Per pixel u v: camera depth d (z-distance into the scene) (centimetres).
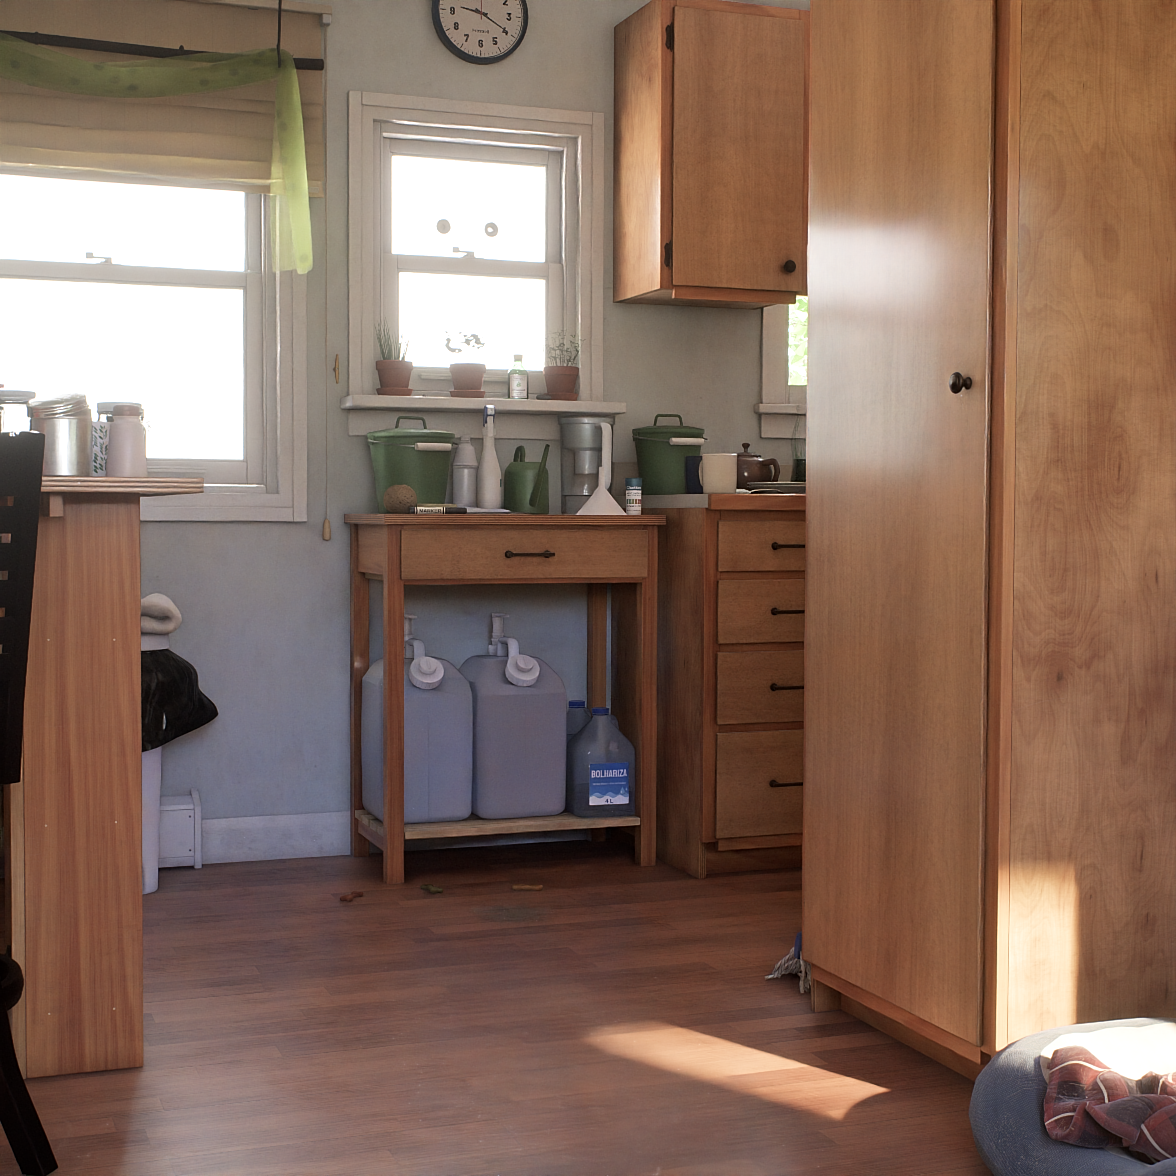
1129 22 252.4
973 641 253.5
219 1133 245.2
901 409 271.4
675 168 436.2
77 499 267.5
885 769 277.1
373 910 383.9
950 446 258.6
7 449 220.9
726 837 417.3
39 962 268.3
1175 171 256.2
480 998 314.3
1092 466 253.2
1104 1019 257.7
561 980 326.7
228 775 436.7
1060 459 251.2
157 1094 261.6
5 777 227.5
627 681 460.0
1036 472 249.9
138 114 416.3
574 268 465.6
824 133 293.6
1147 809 258.9
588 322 464.1
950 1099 260.9
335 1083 267.0
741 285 443.7
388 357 441.9
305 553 441.3
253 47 427.0
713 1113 254.3
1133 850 258.3
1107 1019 257.9
